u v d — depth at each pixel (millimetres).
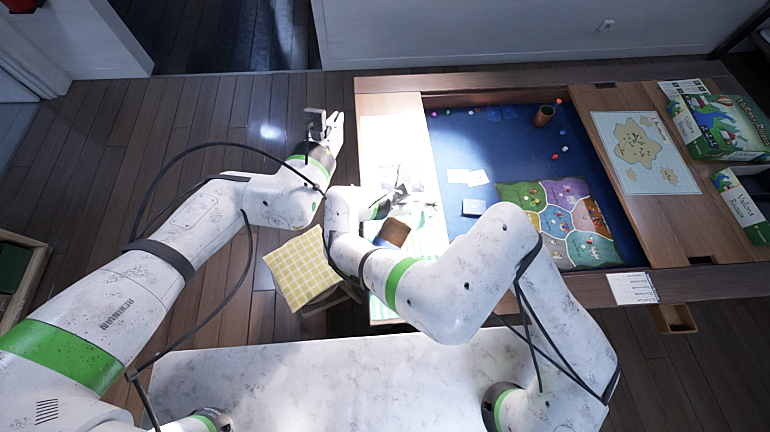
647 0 2153
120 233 1837
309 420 786
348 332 1616
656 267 1013
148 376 1517
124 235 1832
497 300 485
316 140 660
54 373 312
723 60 2578
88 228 1848
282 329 1618
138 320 385
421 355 855
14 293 1603
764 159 1189
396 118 1268
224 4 2813
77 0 1874
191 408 794
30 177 1994
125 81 2375
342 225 808
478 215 1187
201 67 2455
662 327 1058
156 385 815
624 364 1572
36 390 299
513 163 1295
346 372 834
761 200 1123
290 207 532
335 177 2029
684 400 1508
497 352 861
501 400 737
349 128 2211
